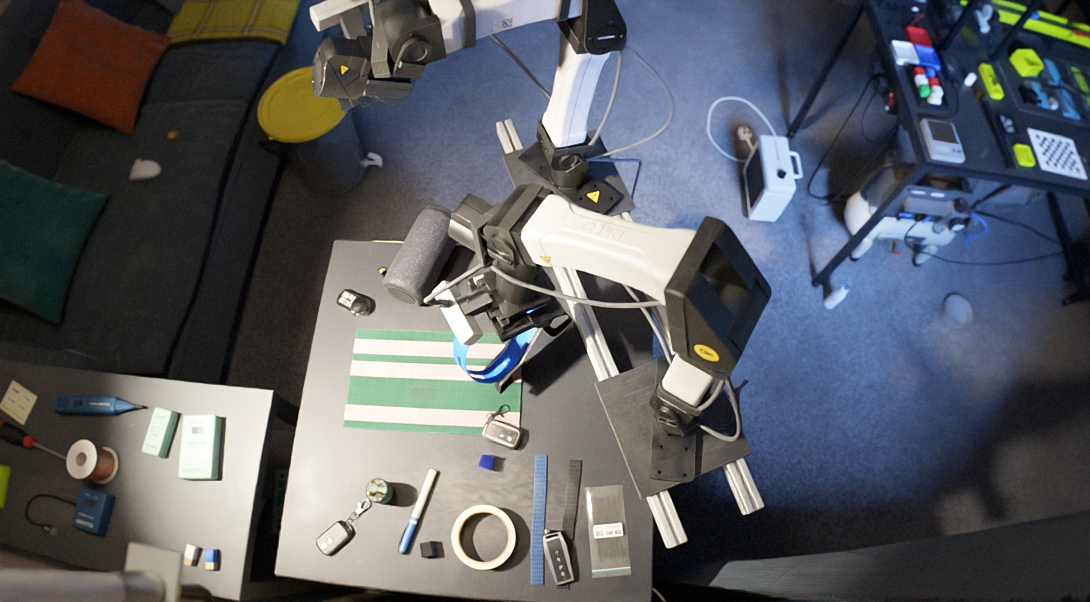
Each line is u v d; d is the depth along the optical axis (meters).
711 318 0.523
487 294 0.787
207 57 1.861
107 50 1.660
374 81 0.673
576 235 0.594
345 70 0.651
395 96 0.705
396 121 2.274
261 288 1.979
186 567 0.825
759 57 2.465
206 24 1.901
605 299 1.041
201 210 1.626
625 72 2.398
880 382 1.884
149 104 1.818
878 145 2.291
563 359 0.996
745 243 2.083
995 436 1.806
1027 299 2.023
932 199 1.468
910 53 1.484
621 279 0.594
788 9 2.613
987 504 1.713
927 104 1.388
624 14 2.547
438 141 2.235
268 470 1.286
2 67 1.400
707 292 0.519
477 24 0.663
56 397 0.898
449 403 0.959
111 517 0.848
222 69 1.834
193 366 1.606
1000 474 1.752
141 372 1.461
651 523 0.893
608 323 1.023
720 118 2.312
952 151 1.323
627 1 2.585
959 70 1.476
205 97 1.809
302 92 1.860
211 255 1.680
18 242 1.358
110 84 1.650
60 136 1.710
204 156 1.673
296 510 0.886
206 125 1.734
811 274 2.040
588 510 0.900
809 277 2.035
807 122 2.323
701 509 1.720
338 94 0.669
